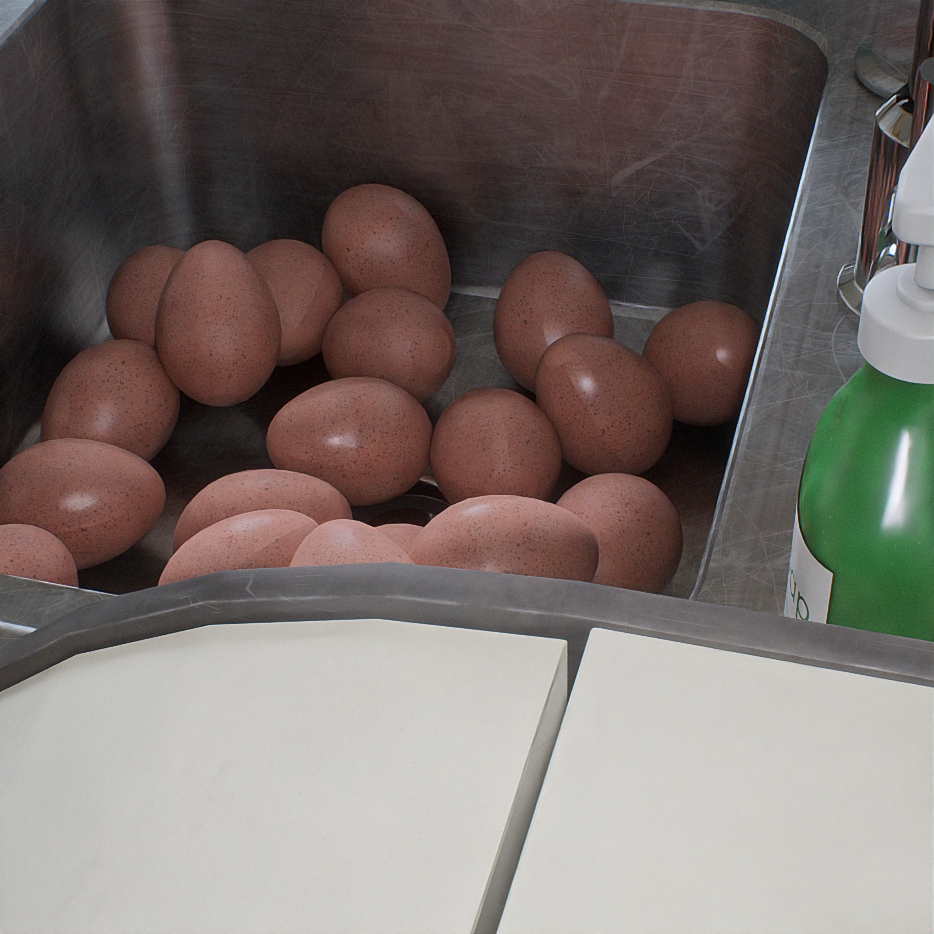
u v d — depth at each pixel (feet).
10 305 2.814
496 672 0.970
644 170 2.920
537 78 2.872
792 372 2.062
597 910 0.840
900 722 0.917
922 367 1.428
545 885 0.852
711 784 0.892
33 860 0.962
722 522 1.885
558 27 2.809
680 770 0.899
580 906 0.842
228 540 2.330
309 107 3.021
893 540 1.473
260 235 3.211
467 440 2.594
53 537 2.496
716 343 2.672
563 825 0.877
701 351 2.681
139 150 3.101
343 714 0.961
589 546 2.329
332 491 2.550
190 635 1.061
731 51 2.754
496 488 2.580
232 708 0.993
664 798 0.887
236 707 0.992
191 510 2.528
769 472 1.939
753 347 2.682
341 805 0.914
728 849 0.863
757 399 2.029
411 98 2.957
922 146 1.413
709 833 0.870
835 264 2.214
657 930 0.831
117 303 2.901
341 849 0.893
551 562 2.279
